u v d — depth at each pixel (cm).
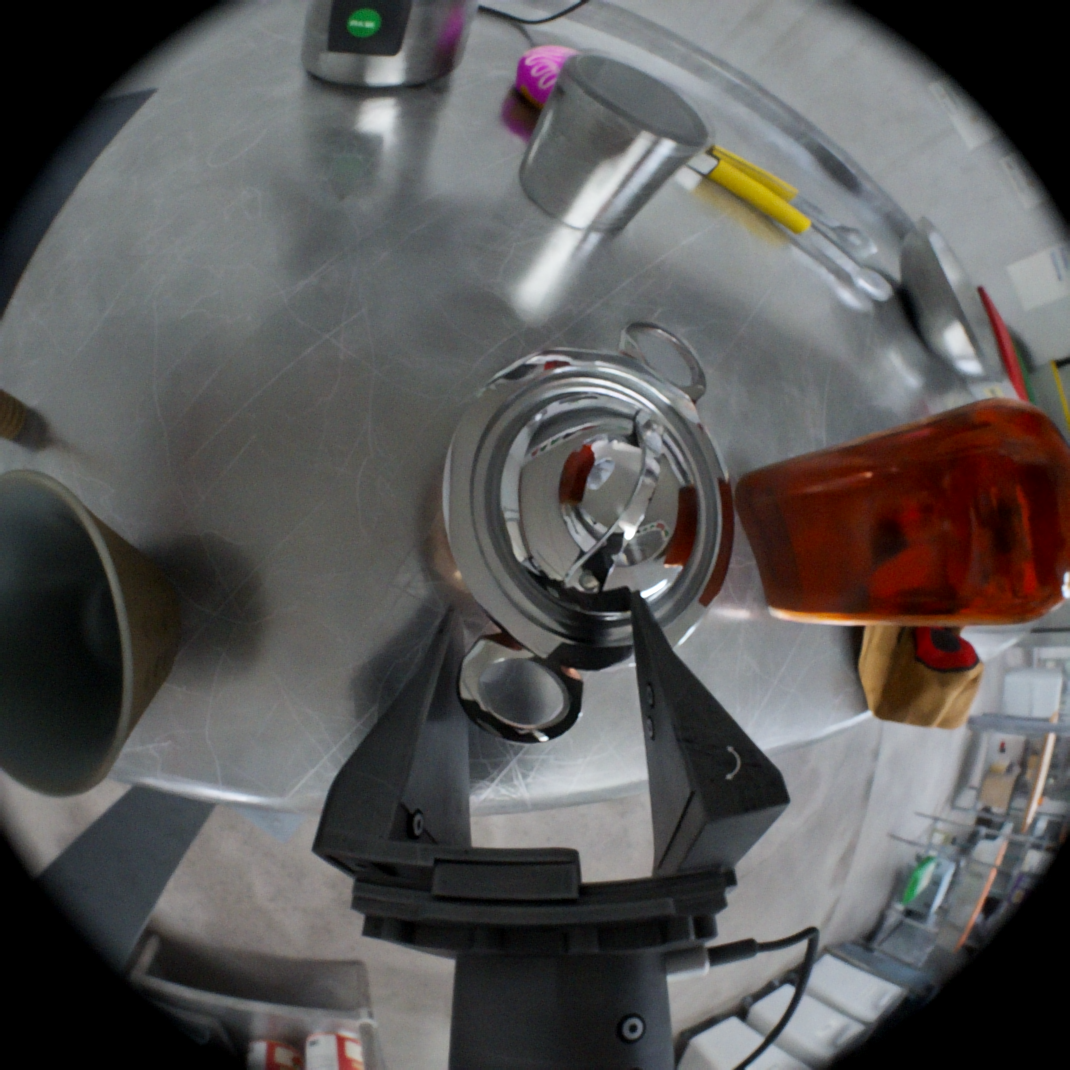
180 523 14.1
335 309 17.2
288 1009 53.1
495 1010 5.8
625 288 22.9
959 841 243.0
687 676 10.7
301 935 77.0
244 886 74.9
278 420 15.9
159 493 13.8
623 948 6.3
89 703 9.4
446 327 18.9
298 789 14.4
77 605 11.0
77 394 12.3
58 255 11.3
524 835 103.5
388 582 16.9
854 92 29.0
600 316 21.9
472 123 21.0
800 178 36.4
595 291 22.1
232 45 14.9
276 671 14.9
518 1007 5.7
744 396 25.1
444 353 18.7
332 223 17.4
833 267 34.0
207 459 14.7
